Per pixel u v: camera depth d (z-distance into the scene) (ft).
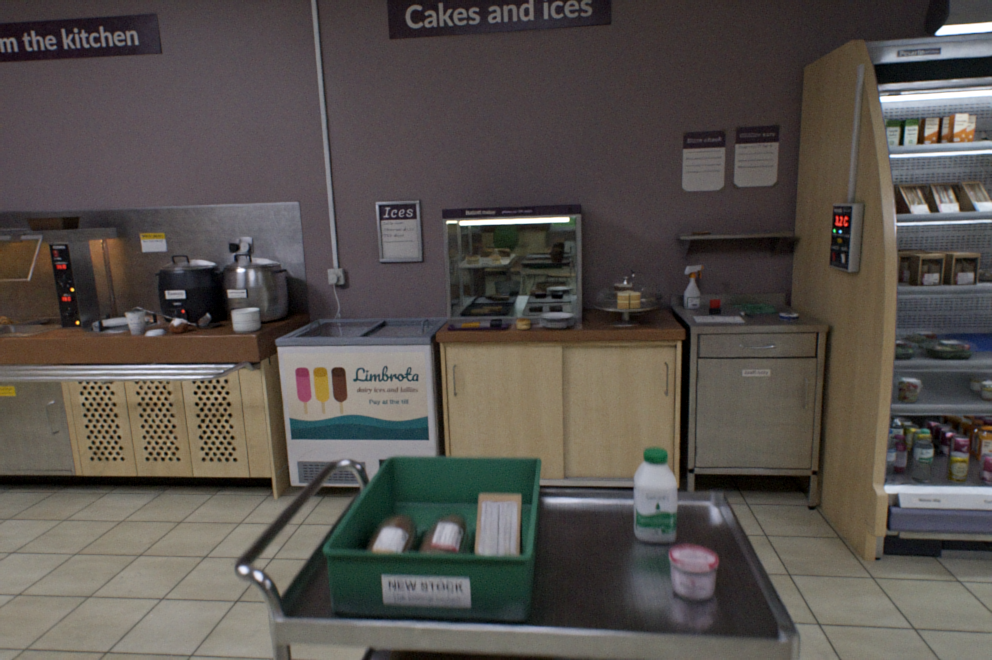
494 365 10.088
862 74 8.350
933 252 8.954
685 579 3.194
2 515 10.768
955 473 8.539
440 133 11.438
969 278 8.570
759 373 9.615
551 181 11.380
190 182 12.124
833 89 9.314
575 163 11.276
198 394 10.739
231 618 7.781
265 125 11.762
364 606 3.154
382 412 10.330
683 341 10.350
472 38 11.078
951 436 9.327
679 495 4.226
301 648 7.198
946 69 8.552
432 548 3.396
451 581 3.074
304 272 12.195
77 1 11.722
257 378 10.566
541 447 10.257
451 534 3.495
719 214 11.168
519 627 2.933
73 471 11.291
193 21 11.556
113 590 8.470
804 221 10.489
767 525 9.513
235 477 11.510
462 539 3.548
